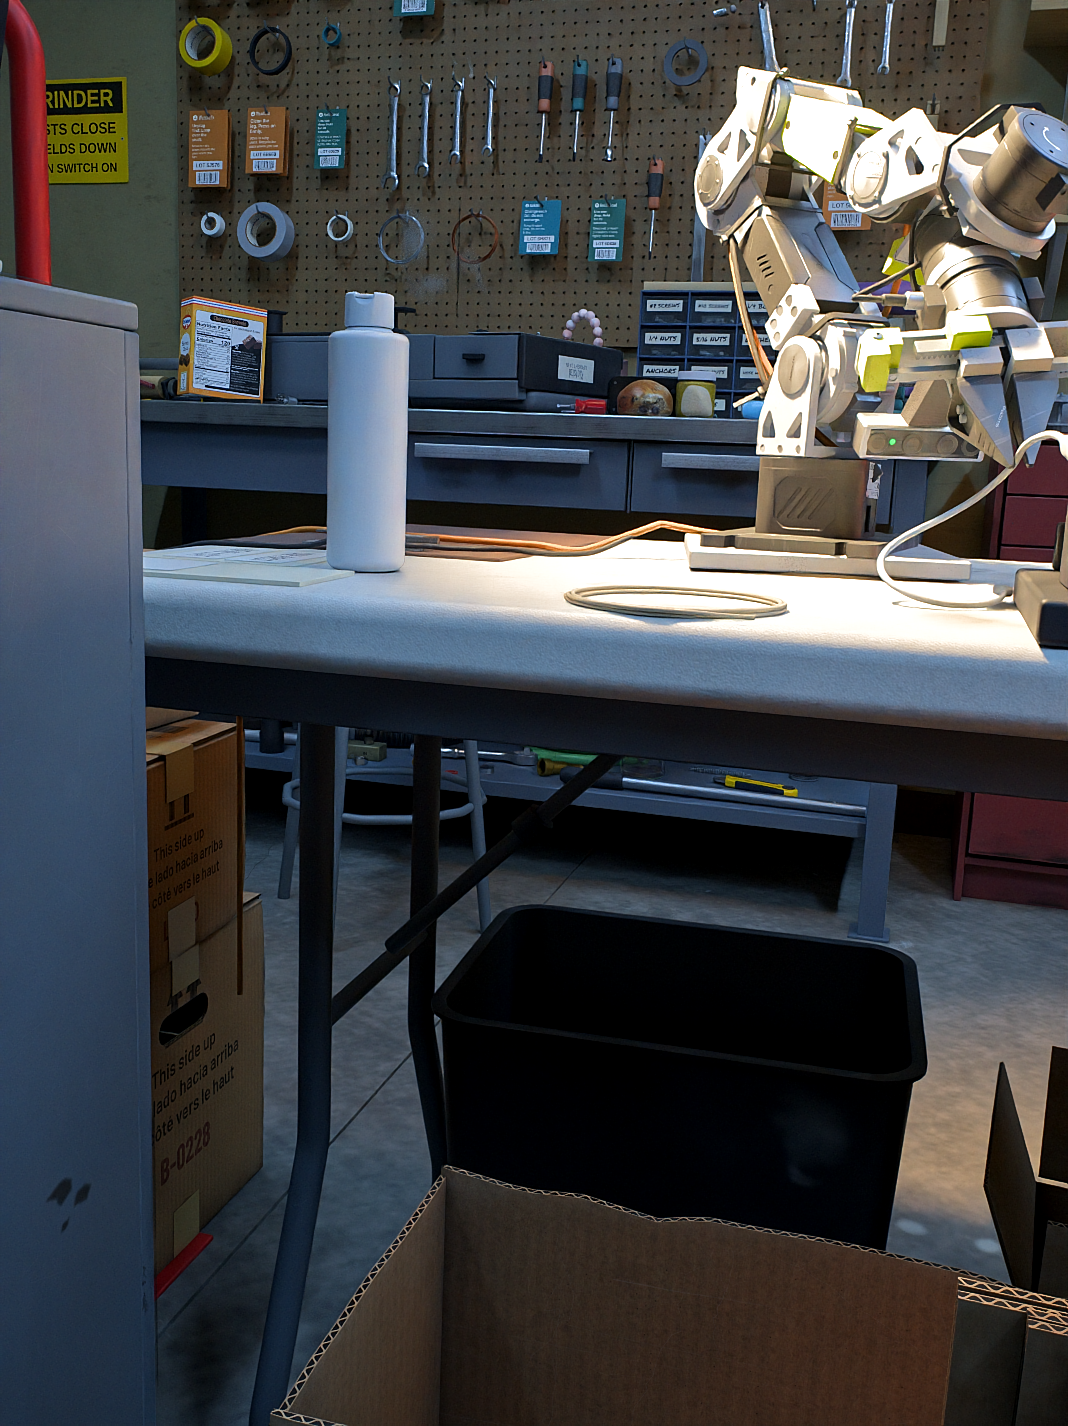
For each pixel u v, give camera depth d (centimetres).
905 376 81.2
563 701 71.2
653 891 252.7
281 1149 155.7
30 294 57.8
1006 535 238.7
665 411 231.9
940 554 98.3
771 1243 59.7
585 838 285.5
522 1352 64.4
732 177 102.9
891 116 273.1
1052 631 61.2
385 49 300.6
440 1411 66.4
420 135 301.7
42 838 62.0
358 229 309.6
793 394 97.4
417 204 304.6
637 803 243.1
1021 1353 41.2
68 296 60.3
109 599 65.4
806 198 104.6
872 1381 59.4
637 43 284.9
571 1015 129.6
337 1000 101.7
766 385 100.3
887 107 273.0
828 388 95.5
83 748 64.5
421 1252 61.4
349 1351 54.0
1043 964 223.5
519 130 295.1
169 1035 131.6
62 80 326.8
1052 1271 92.3
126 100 323.1
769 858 276.5
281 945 218.4
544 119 288.5
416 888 117.4
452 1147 107.5
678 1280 61.3
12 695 59.0
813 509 97.9
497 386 230.6
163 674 78.1
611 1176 103.5
